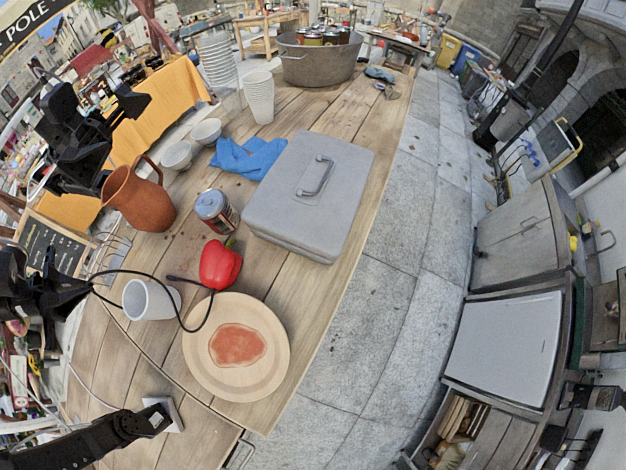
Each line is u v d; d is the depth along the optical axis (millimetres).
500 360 584
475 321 922
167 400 230
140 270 341
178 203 407
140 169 1564
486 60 2536
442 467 453
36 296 80
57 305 103
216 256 293
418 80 2487
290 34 547
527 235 730
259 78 413
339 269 361
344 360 1030
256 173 414
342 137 495
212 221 311
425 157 1671
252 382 253
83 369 219
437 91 2387
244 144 475
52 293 101
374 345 1065
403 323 1115
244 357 267
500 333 680
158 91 1242
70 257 811
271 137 489
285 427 845
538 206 674
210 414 245
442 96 2326
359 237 386
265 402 264
